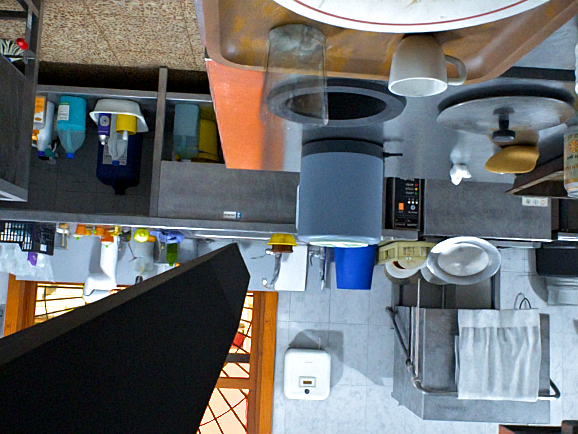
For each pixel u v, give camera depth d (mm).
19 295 3791
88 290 3573
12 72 2306
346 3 545
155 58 3145
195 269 125
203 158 3742
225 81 877
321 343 3872
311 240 1204
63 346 92
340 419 3827
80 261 3811
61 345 92
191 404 119
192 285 123
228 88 907
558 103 874
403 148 1222
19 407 84
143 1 2524
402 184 3252
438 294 3843
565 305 3789
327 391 3720
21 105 2409
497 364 3063
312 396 3710
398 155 1205
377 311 3913
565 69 821
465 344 3058
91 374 97
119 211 3895
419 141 1162
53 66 3327
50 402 89
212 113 3449
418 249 3278
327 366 3735
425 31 579
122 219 3125
